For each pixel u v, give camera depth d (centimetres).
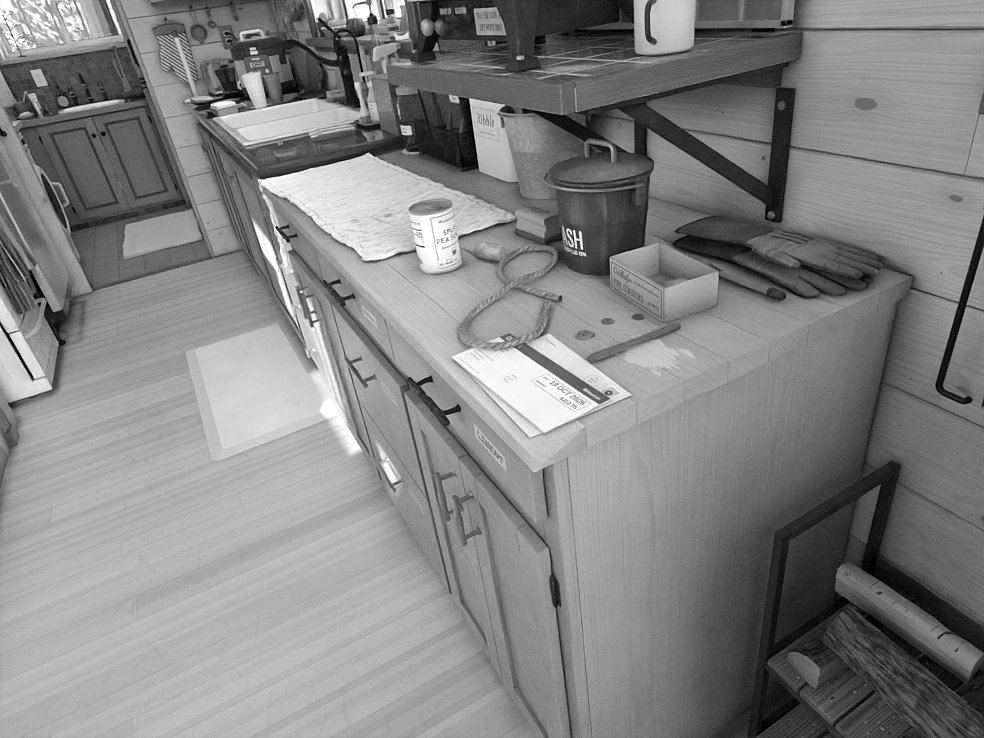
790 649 105.4
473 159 168.7
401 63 124.8
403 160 188.3
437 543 139.4
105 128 483.7
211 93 358.1
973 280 79.1
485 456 85.6
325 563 174.1
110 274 402.3
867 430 103.8
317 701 140.0
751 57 89.4
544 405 72.7
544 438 68.3
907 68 81.8
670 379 74.9
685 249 107.0
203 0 351.8
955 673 92.3
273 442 225.7
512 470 77.8
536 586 85.5
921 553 105.1
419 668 143.8
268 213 219.6
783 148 100.8
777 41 90.5
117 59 506.6
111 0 450.0
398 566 170.1
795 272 91.4
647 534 85.3
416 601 159.6
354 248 125.1
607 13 103.3
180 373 278.4
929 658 101.4
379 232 132.1
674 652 102.2
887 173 88.7
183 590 171.9
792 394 88.7
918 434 98.2
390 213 141.7
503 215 130.6
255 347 288.9
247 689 144.5
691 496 86.7
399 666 144.8
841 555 118.6
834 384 93.1
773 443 91.4
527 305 96.2
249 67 320.7
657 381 74.9
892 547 109.9
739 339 80.6
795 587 114.5
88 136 481.0
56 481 221.3
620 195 94.7
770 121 102.3
